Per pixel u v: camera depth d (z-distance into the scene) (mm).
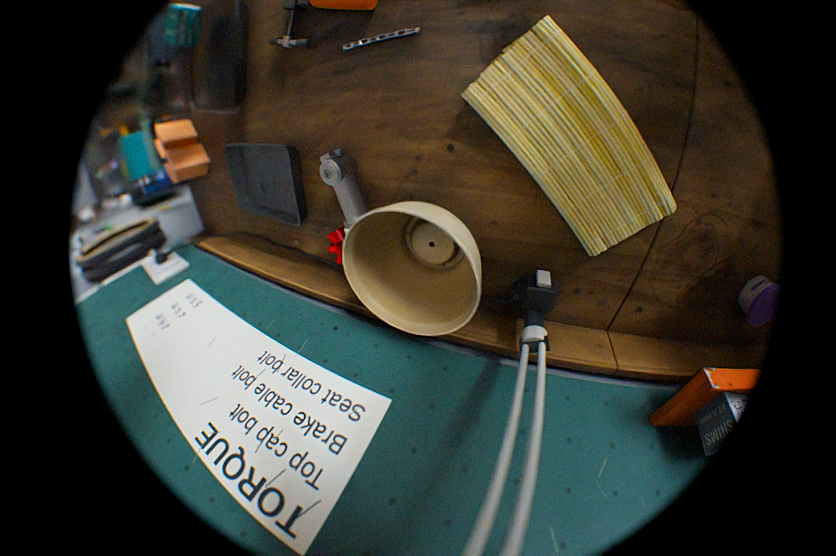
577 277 266
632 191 192
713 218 166
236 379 222
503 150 233
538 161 217
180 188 1861
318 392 224
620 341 261
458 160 256
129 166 940
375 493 139
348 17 212
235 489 116
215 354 249
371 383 239
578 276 265
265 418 187
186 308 321
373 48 224
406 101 244
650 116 160
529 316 253
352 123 280
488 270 311
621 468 130
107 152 2075
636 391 197
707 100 124
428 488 144
